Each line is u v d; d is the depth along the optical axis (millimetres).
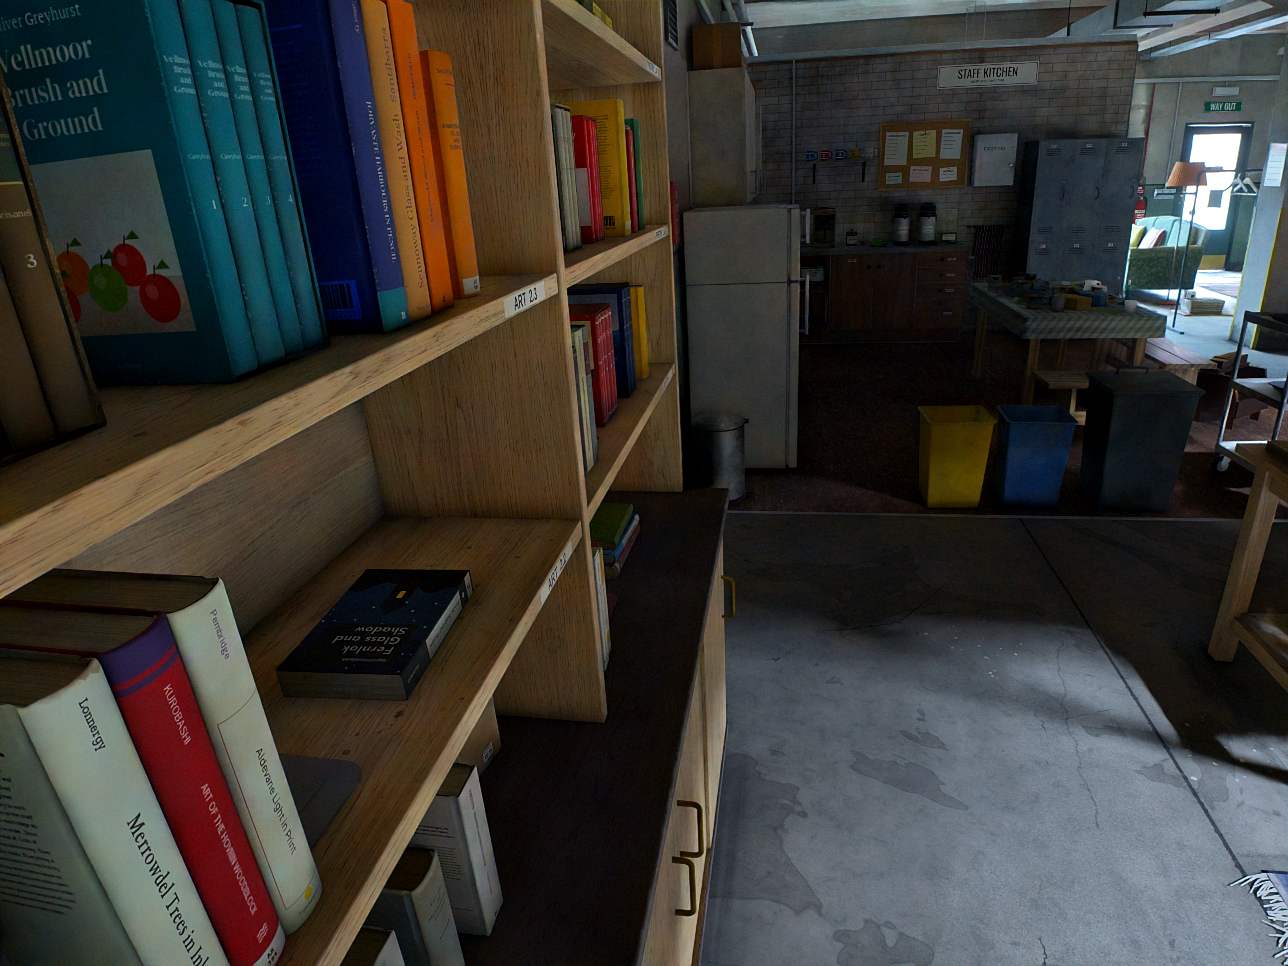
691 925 1522
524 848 924
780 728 2355
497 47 800
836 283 7185
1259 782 1997
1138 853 1825
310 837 520
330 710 658
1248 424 4666
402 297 573
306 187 530
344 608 765
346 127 510
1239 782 2004
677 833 1215
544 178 846
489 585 853
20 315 326
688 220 3883
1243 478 3895
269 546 818
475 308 657
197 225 405
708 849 1808
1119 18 6168
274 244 466
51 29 375
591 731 1119
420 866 686
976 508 3755
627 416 1430
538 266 886
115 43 372
